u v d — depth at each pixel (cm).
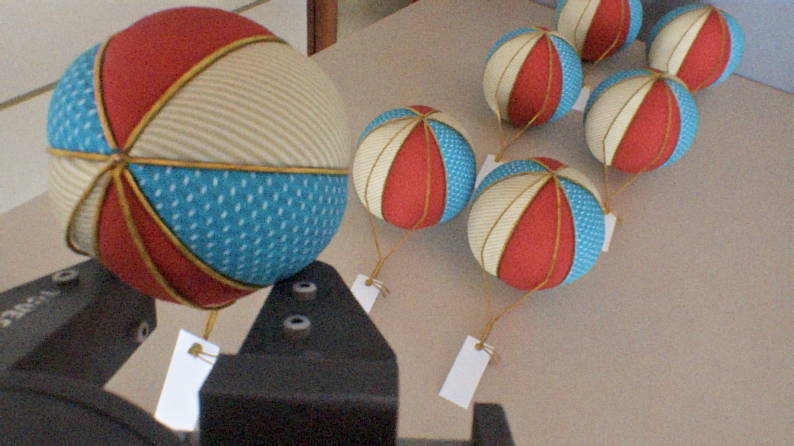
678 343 34.6
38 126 69.7
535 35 44.4
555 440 29.3
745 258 40.6
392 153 33.9
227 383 9.9
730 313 36.8
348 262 36.5
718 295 37.8
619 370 32.8
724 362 34.0
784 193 46.6
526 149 47.4
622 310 36.0
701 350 34.4
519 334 33.8
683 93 41.2
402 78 53.5
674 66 52.8
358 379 10.2
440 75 54.6
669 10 61.4
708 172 47.7
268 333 13.1
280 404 9.8
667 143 41.2
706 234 42.0
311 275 16.7
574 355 33.2
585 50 56.5
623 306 36.2
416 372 31.3
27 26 63.4
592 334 34.4
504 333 33.8
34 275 33.3
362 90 51.3
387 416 9.8
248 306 33.3
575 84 45.0
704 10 51.8
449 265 37.2
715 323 36.0
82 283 15.4
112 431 7.8
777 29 56.8
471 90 53.2
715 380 33.0
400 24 61.5
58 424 7.5
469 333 33.5
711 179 47.0
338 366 10.7
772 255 41.1
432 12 64.4
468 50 58.8
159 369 29.9
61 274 15.2
